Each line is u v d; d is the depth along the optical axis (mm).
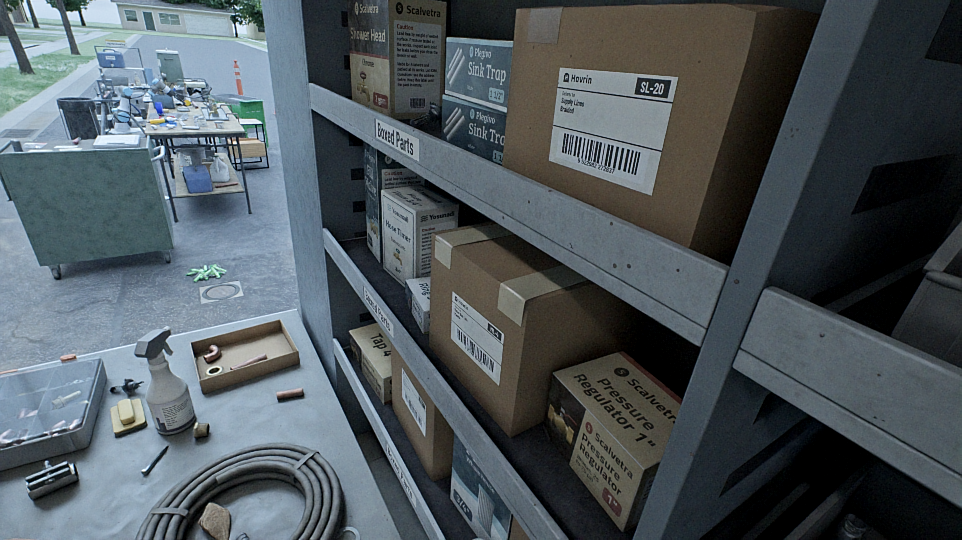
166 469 1050
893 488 457
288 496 1013
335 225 1138
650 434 503
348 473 1079
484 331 611
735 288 249
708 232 329
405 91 855
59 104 5451
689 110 307
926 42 220
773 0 509
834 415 219
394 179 986
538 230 388
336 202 1114
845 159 226
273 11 1139
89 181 3055
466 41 573
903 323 222
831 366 216
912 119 254
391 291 945
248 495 1008
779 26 273
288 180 1411
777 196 222
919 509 442
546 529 470
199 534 923
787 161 216
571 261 360
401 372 977
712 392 273
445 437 883
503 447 600
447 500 894
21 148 2859
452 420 633
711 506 377
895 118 240
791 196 217
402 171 987
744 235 240
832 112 198
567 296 554
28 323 2742
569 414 565
